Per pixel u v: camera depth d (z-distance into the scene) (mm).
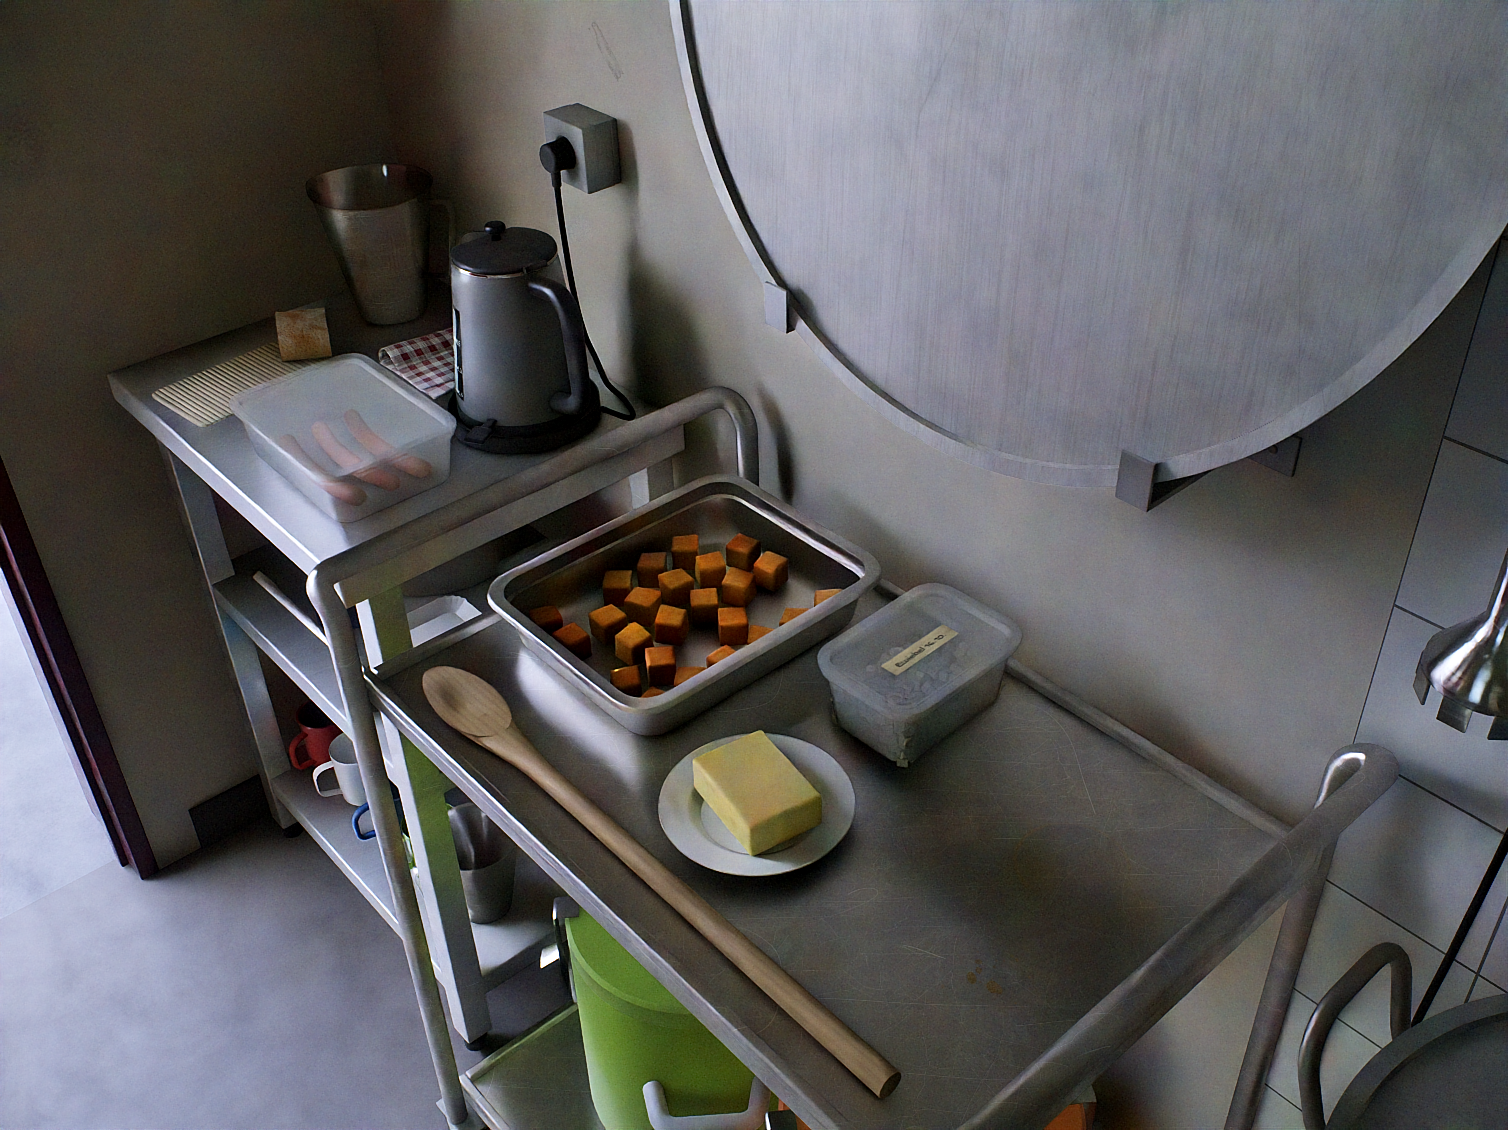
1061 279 1100
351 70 1978
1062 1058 930
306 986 2154
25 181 1764
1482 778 1135
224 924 2251
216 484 1718
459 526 1459
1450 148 880
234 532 2167
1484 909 1185
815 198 1278
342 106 1992
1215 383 1044
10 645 2810
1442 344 1014
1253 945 1408
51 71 1731
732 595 1508
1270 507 1181
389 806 1506
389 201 1999
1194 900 1197
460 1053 2056
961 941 1168
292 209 2008
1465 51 857
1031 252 1110
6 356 1838
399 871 1557
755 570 1534
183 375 1884
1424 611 1113
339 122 1999
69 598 2037
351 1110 1987
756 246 1362
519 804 1300
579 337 1609
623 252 1741
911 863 1235
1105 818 1271
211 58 1848
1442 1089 941
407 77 1962
